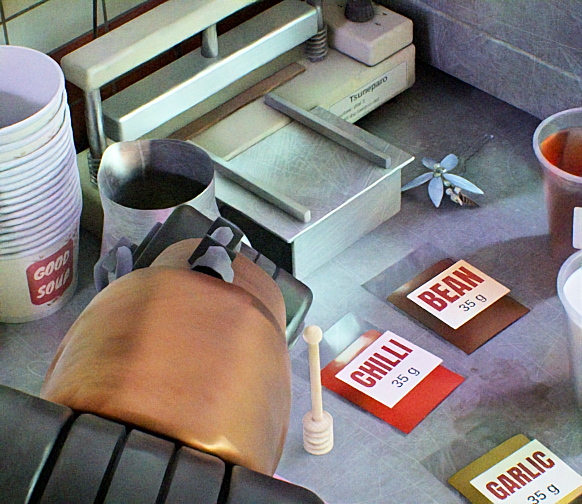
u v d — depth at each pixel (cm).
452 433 106.5
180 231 61.5
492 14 129.5
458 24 133.2
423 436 106.4
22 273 112.5
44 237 111.0
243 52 123.3
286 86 129.9
